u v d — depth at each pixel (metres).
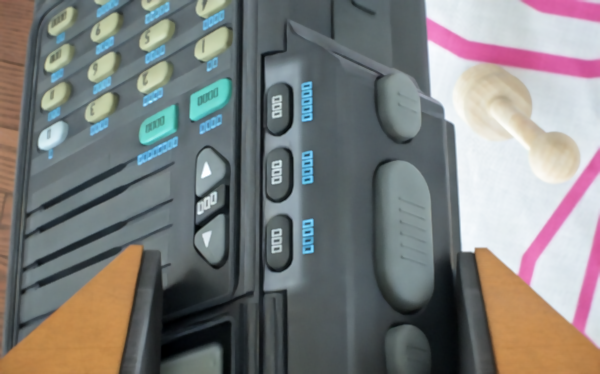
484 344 0.141
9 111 1.153
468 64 0.411
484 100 0.387
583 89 0.414
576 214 0.423
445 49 0.410
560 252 0.425
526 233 0.424
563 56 0.412
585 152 0.418
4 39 1.140
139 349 0.140
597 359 0.136
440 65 0.411
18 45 1.141
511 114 0.358
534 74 0.413
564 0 0.408
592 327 0.431
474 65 0.411
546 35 0.410
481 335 0.142
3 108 1.153
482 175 0.419
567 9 0.408
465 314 0.148
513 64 0.412
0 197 1.170
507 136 0.390
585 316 0.430
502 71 0.393
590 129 0.417
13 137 1.158
